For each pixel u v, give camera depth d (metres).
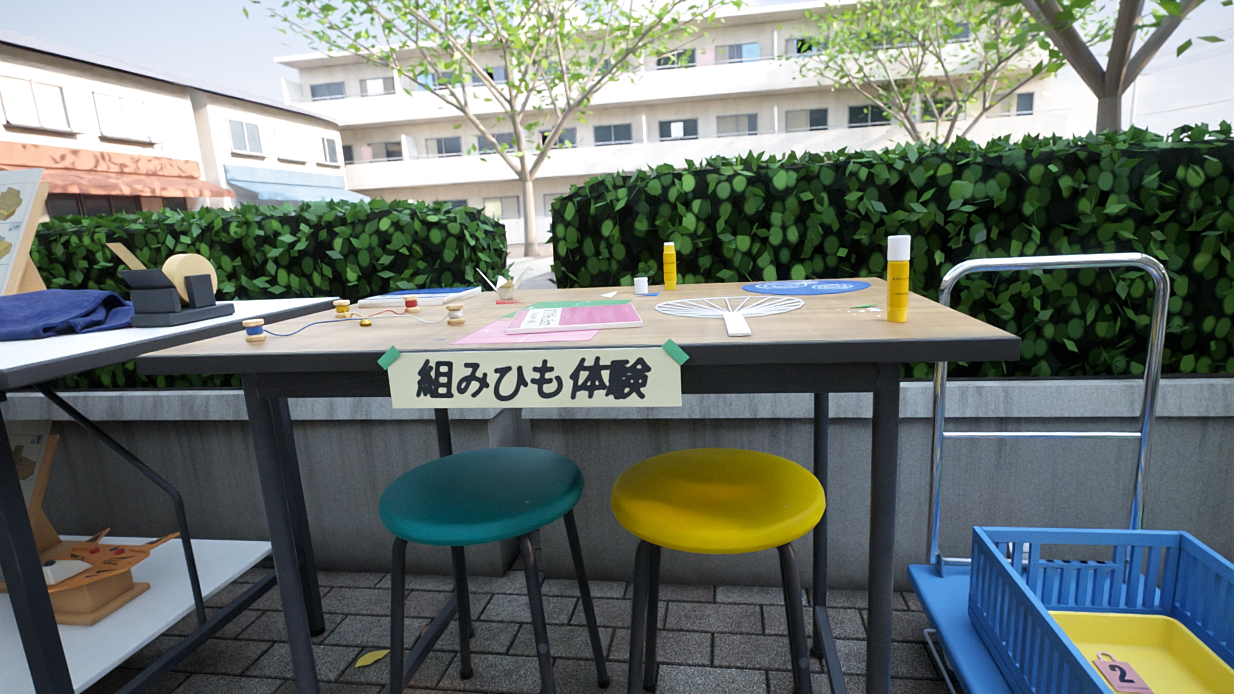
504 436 1.537
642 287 1.024
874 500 0.647
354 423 1.485
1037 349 1.286
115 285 1.573
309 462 1.526
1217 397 1.189
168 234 1.512
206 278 0.987
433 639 1.136
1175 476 1.236
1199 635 0.916
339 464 1.514
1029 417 1.255
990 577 0.939
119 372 1.631
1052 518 1.288
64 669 0.824
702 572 1.430
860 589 1.382
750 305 0.810
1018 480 1.283
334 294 1.492
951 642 0.983
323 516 1.551
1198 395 1.194
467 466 1.002
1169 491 1.244
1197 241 1.197
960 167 1.240
